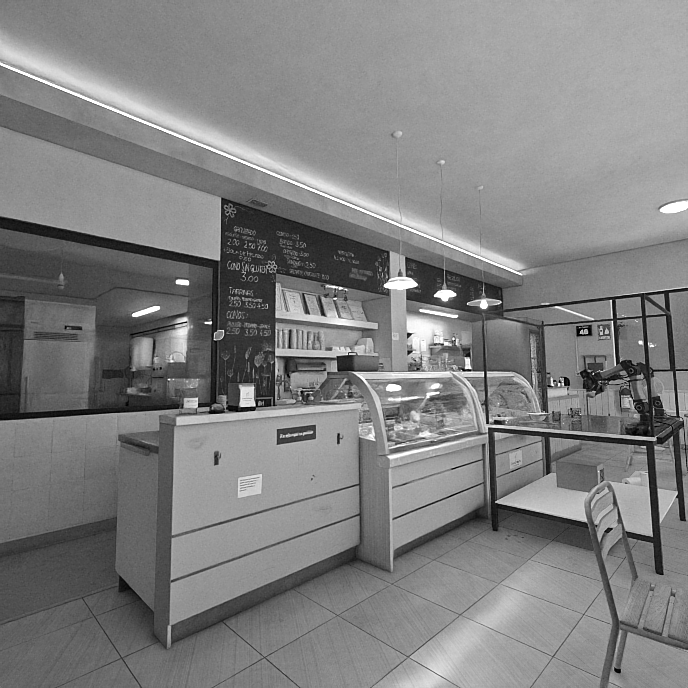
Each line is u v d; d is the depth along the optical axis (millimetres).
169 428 2000
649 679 1676
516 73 3012
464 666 1761
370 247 5946
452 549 2944
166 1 2407
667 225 6158
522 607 2202
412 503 2855
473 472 3470
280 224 4827
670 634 1289
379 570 2634
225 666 1775
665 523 3405
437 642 1921
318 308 5790
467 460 3415
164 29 2601
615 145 3978
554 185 4812
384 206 5364
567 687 1638
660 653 1831
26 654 1865
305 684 1667
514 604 2231
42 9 2452
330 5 2444
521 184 4778
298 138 3809
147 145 3367
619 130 3732
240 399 2219
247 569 2179
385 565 2634
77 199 3375
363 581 2496
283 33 2640
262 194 4242
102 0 2397
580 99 3305
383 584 2458
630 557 1681
